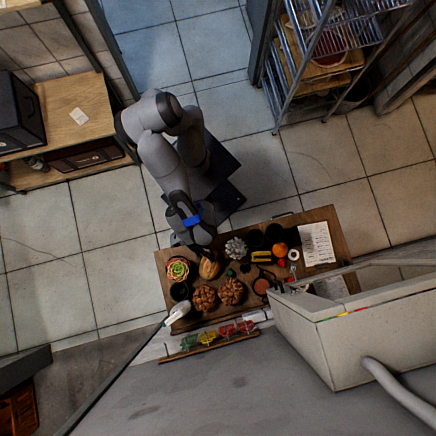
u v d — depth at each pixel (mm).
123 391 774
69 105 1798
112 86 2061
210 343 1011
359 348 502
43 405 2124
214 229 1018
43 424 2107
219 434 464
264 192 2377
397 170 2422
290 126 2462
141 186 2369
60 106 1797
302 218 1437
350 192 2388
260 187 2382
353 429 395
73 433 613
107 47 1721
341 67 1742
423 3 1823
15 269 2259
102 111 1796
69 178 2369
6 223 2309
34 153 1760
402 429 373
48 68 1757
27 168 2242
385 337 505
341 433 393
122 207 2341
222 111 2473
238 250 1328
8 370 1742
